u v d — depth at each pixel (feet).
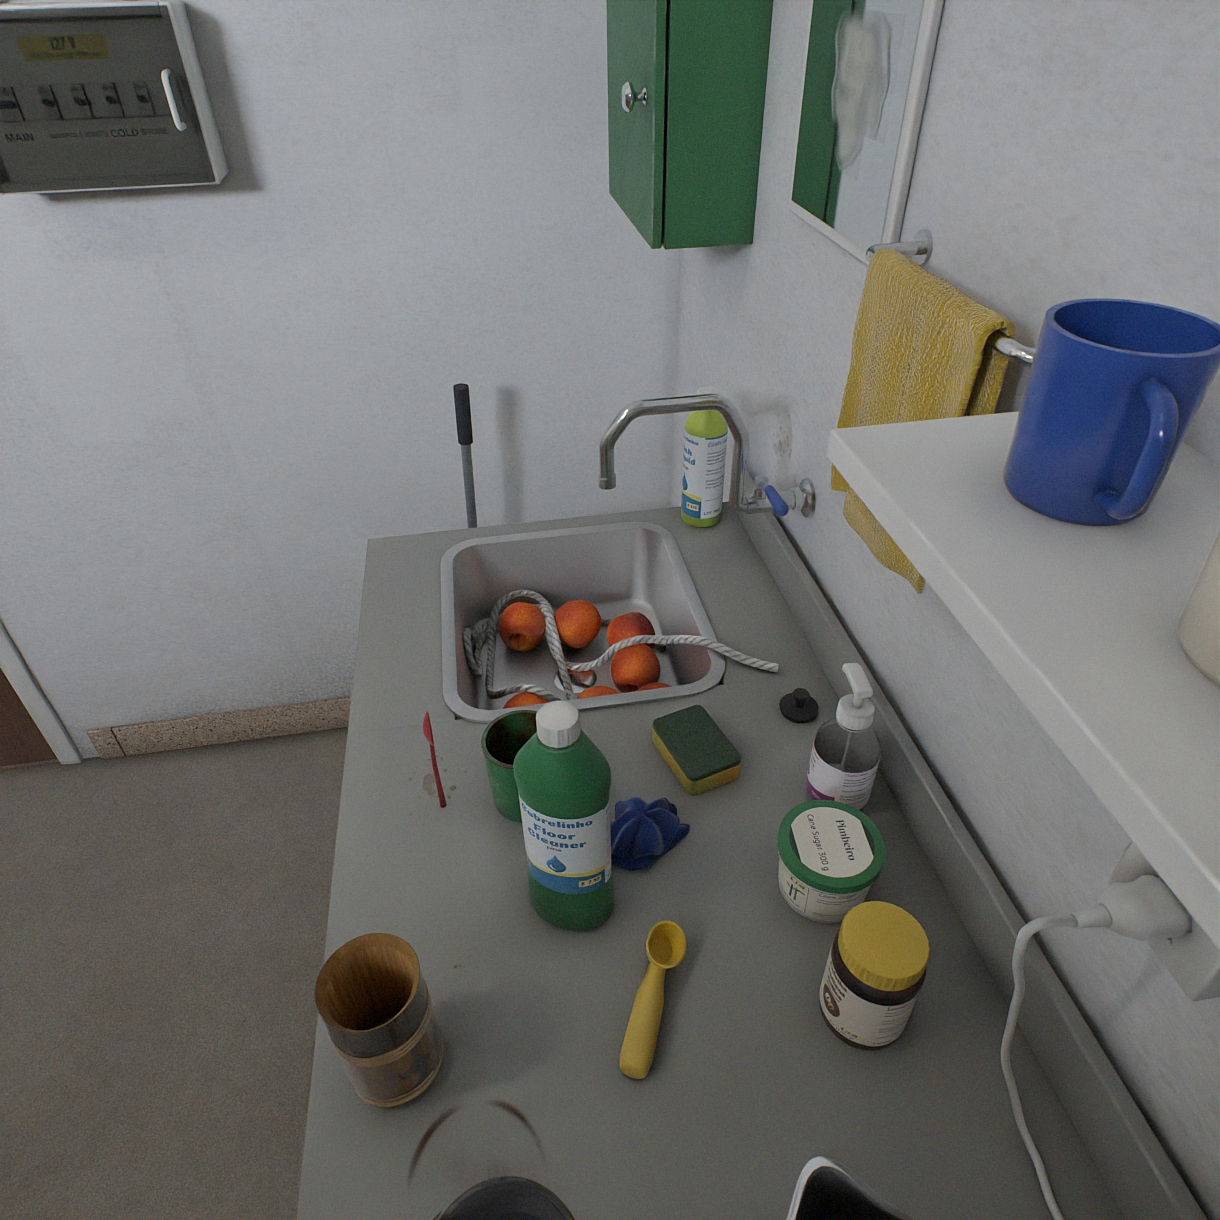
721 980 2.418
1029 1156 2.055
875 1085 2.189
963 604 1.293
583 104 4.751
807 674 3.429
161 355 5.191
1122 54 1.685
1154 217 1.654
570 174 4.960
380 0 4.312
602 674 4.082
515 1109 2.155
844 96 2.783
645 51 3.563
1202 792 0.967
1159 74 1.604
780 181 3.537
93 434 5.416
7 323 4.935
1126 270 1.740
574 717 2.099
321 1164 2.066
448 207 4.957
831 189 2.961
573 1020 2.334
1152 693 1.096
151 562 6.046
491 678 4.022
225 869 6.175
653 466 6.266
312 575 6.342
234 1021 5.291
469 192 4.927
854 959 2.077
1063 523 1.419
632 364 5.748
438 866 2.735
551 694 3.649
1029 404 1.396
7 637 6.193
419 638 3.648
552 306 5.415
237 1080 5.013
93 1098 4.946
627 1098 2.173
